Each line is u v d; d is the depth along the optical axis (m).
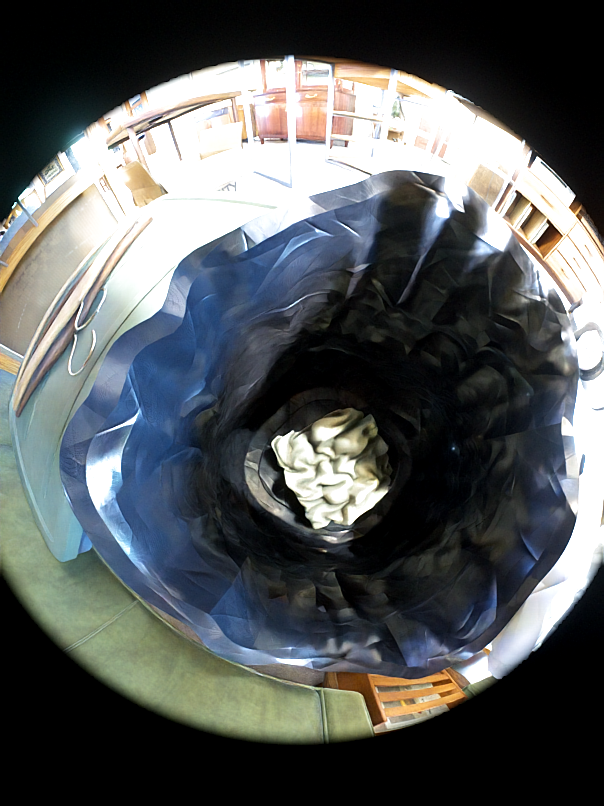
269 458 0.405
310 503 0.326
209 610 0.073
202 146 0.412
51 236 0.133
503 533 0.100
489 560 0.091
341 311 0.227
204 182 0.434
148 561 0.080
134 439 0.092
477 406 0.188
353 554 0.314
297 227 0.100
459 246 0.094
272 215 0.086
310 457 0.348
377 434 0.382
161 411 0.108
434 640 0.059
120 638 0.082
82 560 0.161
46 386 0.152
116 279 0.186
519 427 0.121
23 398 0.136
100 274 0.176
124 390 0.081
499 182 0.455
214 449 0.275
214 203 0.221
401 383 0.346
